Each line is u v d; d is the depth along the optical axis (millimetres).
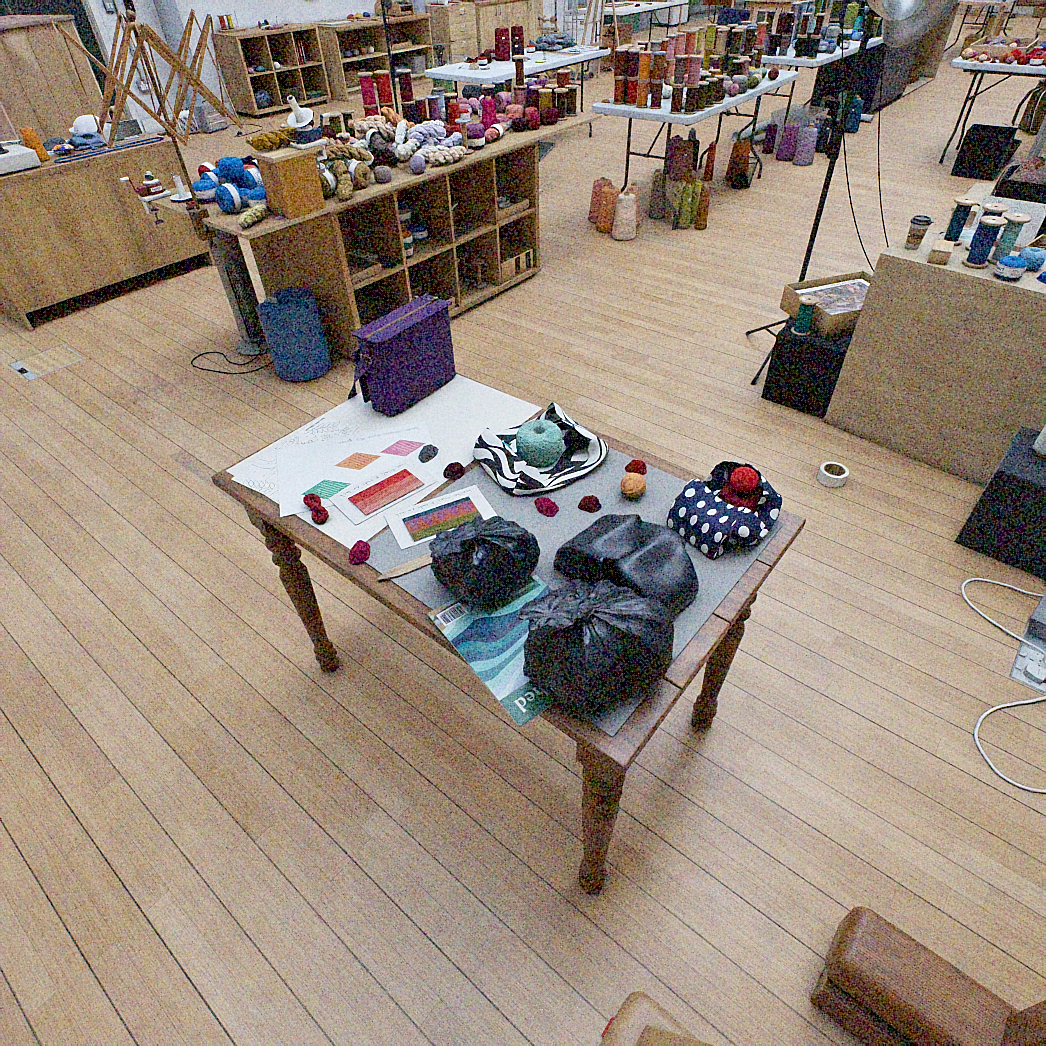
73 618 2176
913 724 1806
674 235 4608
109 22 6784
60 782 1755
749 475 1255
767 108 7476
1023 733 1777
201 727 1864
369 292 3591
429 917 1490
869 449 2726
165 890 1549
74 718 1897
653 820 1635
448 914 1494
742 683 1918
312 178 2658
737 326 3569
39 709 1923
